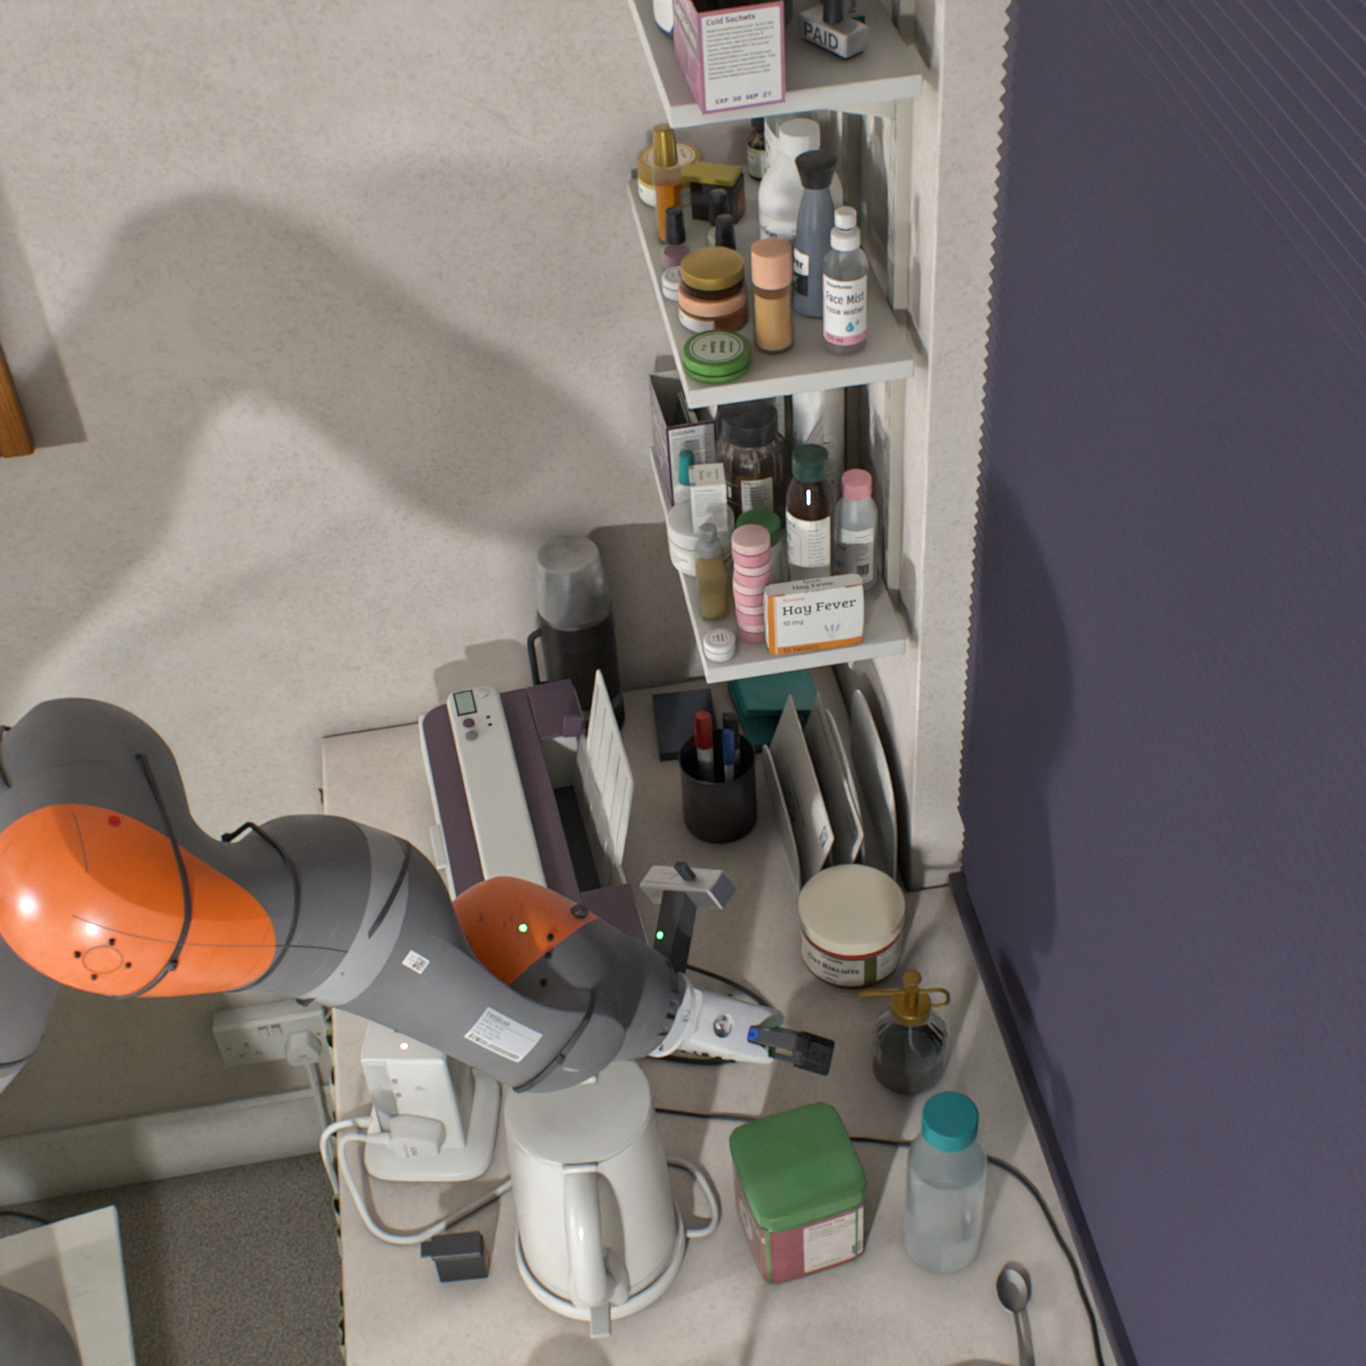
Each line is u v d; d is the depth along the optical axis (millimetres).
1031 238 1400
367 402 2001
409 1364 1718
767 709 2206
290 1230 2752
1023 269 1440
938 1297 1738
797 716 2233
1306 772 1045
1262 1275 1252
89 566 2083
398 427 2028
